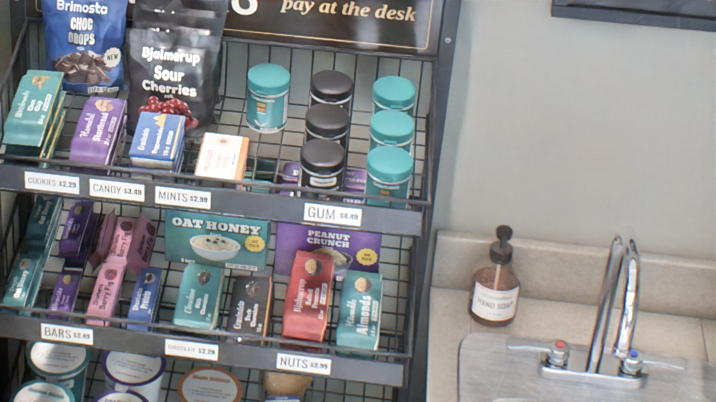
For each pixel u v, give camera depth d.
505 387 2.286
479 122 2.323
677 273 2.379
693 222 2.352
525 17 2.221
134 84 2.156
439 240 2.420
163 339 2.155
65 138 2.463
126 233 2.368
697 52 2.205
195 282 2.246
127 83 2.390
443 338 2.375
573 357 2.310
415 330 2.466
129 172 2.052
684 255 2.385
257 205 2.037
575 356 2.312
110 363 2.399
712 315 2.409
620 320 2.061
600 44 2.223
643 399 2.269
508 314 2.378
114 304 2.222
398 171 2.013
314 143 2.058
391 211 2.007
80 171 2.112
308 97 2.349
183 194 2.047
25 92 2.140
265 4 2.213
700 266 2.367
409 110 2.164
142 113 2.136
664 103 2.255
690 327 2.400
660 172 2.316
